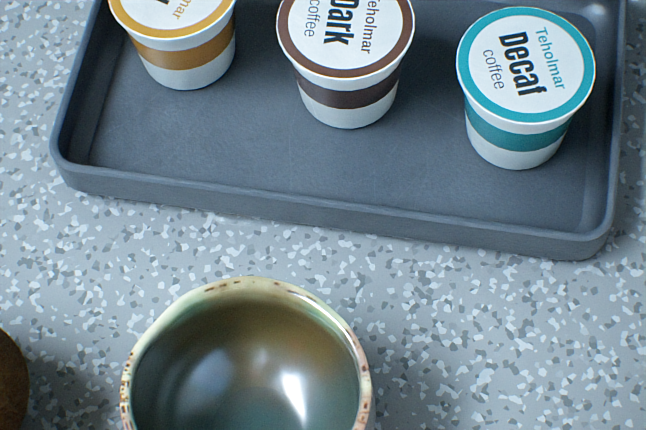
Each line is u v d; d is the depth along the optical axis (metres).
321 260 0.414
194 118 0.436
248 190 0.402
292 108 0.436
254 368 0.383
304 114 0.434
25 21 0.463
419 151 0.426
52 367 0.401
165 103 0.439
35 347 0.404
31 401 0.396
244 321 0.378
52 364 0.401
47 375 0.400
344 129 0.431
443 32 0.447
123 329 0.406
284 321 0.376
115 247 0.419
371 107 0.418
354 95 0.405
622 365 0.392
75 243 0.421
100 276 0.415
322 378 0.377
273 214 0.411
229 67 0.444
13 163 0.436
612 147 0.403
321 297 0.408
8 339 0.362
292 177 0.423
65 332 0.406
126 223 0.423
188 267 0.415
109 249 0.419
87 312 0.409
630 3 0.455
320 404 0.376
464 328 0.401
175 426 0.373
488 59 0.392
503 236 0.396
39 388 0.398
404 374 0.395
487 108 0.384
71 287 0.413
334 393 0.374
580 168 0.420
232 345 0.382
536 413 0.387
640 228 0.413
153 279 0.413
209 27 0.402
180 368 0.377
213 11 0.405
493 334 0.399
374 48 0.395
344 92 0.403
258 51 0.447
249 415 0.379
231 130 0.433
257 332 0.381
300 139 0.430
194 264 0.415
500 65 0.390
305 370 0.380
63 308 0.410
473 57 0.392
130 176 0.406
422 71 0.440
